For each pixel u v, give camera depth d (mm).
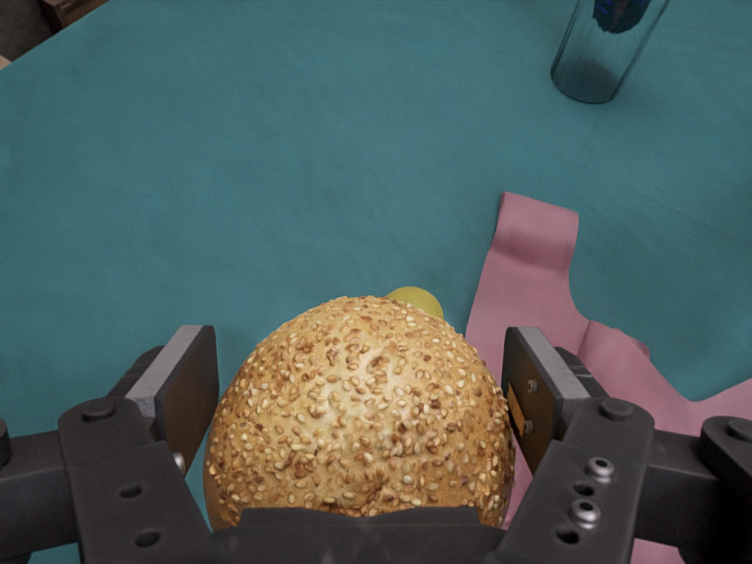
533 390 115
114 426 91
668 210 483
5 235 424
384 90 533
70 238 427
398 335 126
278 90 523
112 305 402
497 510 125
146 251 426
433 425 118
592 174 498
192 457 121
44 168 459
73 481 71
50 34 1155
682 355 414
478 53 570
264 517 75
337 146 493
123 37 544
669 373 406
